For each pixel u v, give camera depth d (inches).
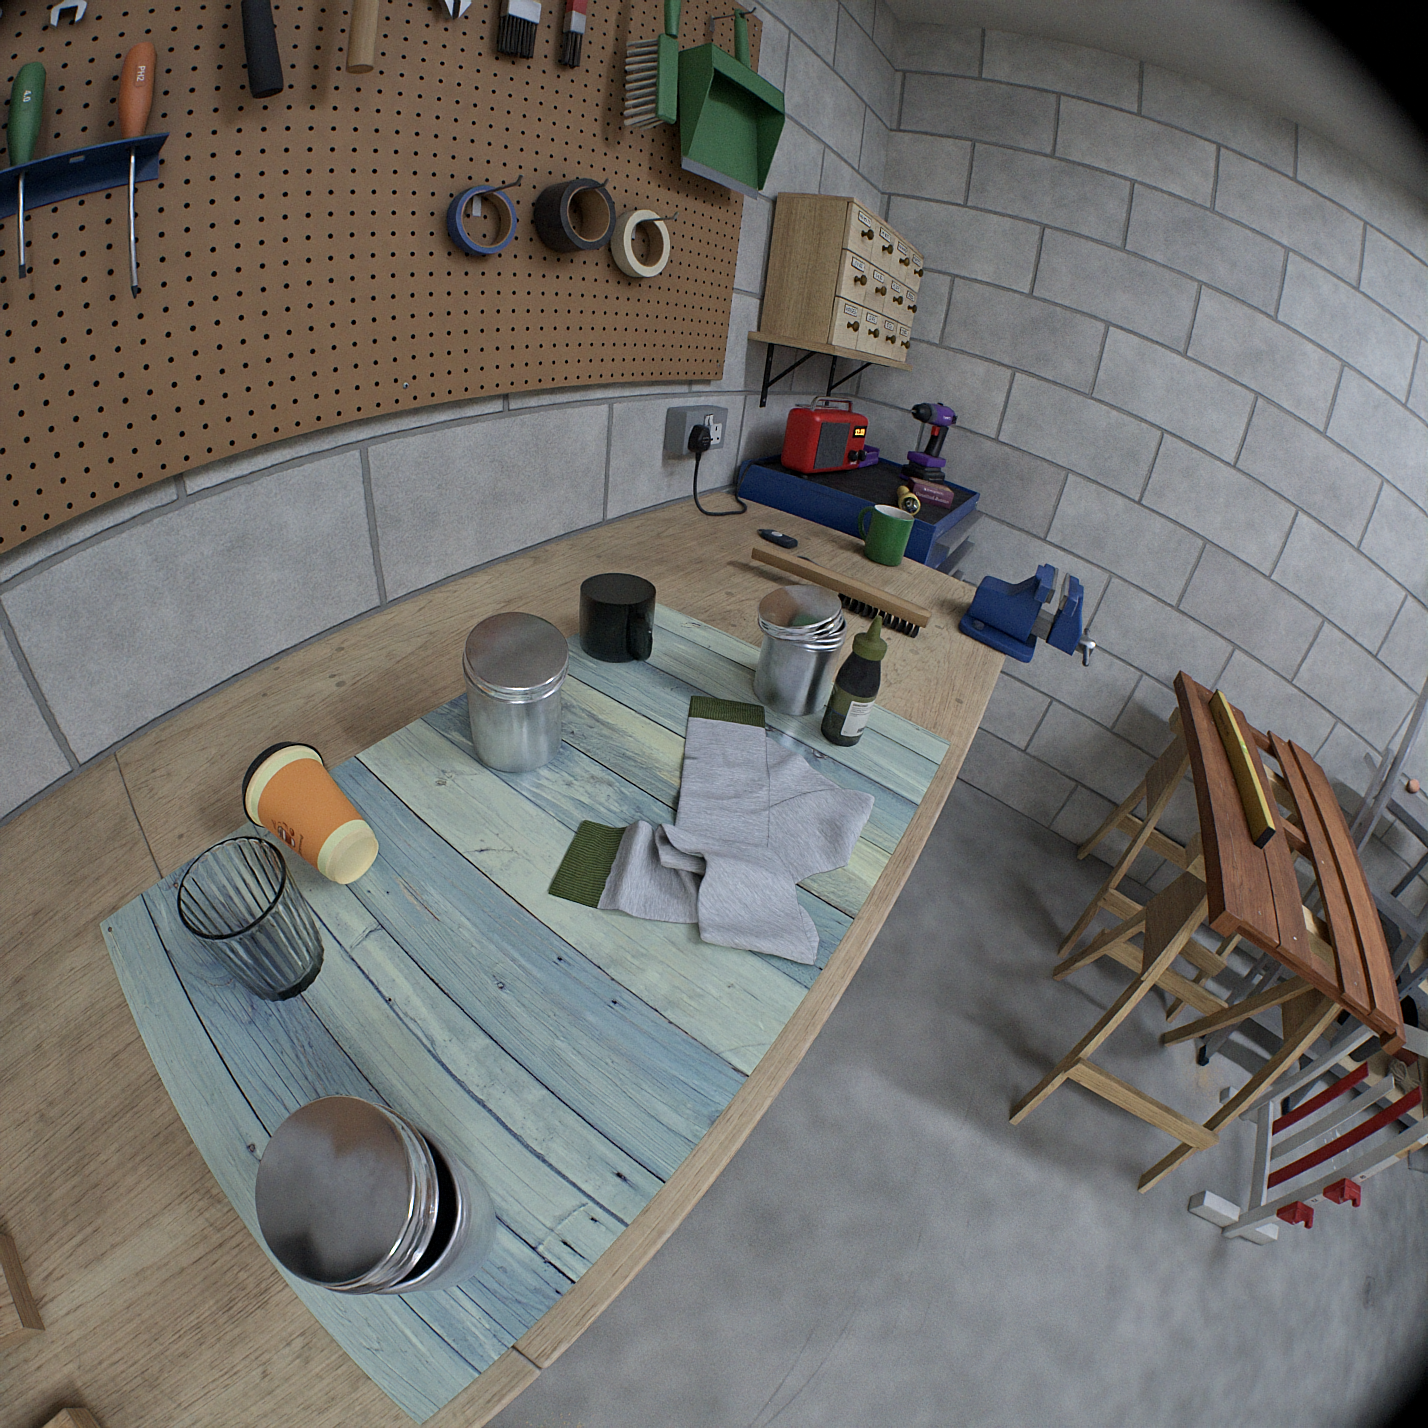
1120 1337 23.27
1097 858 67.20
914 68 30.50
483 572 32.80
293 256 14.86
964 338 48.75
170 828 16.88
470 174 17.62
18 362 8.91
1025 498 54.19
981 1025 49.46
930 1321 28.78
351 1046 12.66
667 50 15.86
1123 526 47.93
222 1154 9.77
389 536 27.19
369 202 15.51
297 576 24.05
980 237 40.60
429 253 19.07
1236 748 35.12
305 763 16.29
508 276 22.72
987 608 32.34
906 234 45.19
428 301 20.61
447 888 16.69
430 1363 7.34
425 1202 6.95
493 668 17.85
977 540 60.53
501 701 18.01
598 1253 9.76
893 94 34.19
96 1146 8.69
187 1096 10.57
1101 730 60.14
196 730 20.81
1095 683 58.32
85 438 12.56
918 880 63.35
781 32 21.67
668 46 15.70
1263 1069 27.22
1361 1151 26.33
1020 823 71.52
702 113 21.53
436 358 22.75
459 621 28.34
